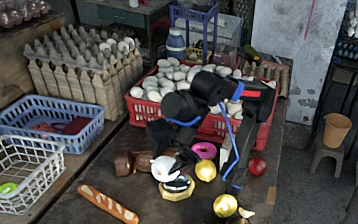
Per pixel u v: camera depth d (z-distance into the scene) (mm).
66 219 919
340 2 2038
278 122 1553
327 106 3567
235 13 3878
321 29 2153
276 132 1483
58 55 1144
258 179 1214
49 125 1127
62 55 1176
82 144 1113
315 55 2273
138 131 1287
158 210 1009
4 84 1098
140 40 2733
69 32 1323
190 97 689
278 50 2261
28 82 1201
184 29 2401
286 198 2330
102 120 1220
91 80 1169
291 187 2431
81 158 1112
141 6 2369
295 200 2333
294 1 2046
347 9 3581
